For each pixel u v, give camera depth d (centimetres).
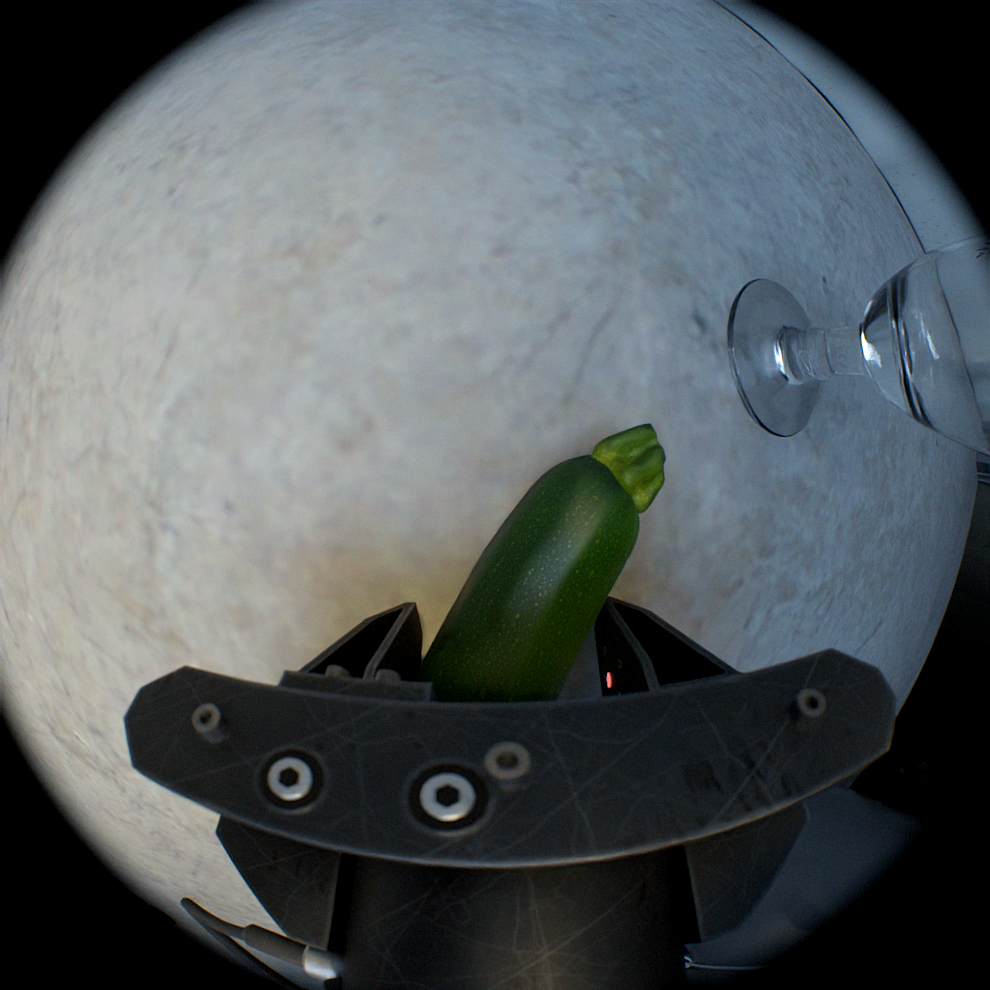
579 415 12.9
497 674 9.3
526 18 9.4
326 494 11.3
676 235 12.8
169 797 10.6
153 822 10.3
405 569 12.2
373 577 12.0
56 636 8.5
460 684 9.5
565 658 9.9
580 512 9.7
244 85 7.5
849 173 16.0
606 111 11.3
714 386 14.1
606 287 12.4
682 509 14.5
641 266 12.6
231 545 10.7
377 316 10.9
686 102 12.0
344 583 11.8
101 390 8.6
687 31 11.1
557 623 9.5
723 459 14.7
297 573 11.3
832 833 16.6
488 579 10.0
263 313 9.9
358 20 7.7
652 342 13.2
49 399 7.7
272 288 9.9
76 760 8.7
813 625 18.8
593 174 11.7
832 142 15.3
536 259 11.7
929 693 398.6
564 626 9.6
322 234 10.0
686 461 14.2
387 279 10.7
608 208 12.0
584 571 9.5
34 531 7.9
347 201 9.9
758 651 17.4
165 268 8.6
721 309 13.8
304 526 11.2
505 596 9.6
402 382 11.4
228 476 10.4
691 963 13.5
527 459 12.6
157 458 9.6
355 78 8.8
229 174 8.5
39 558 8.1
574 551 9.5
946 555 29.8
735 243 13.6
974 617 88.5
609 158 11.7
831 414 16.5
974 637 100.5
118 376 8.7
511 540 10.1
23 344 6.6
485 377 11.9
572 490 9.9
